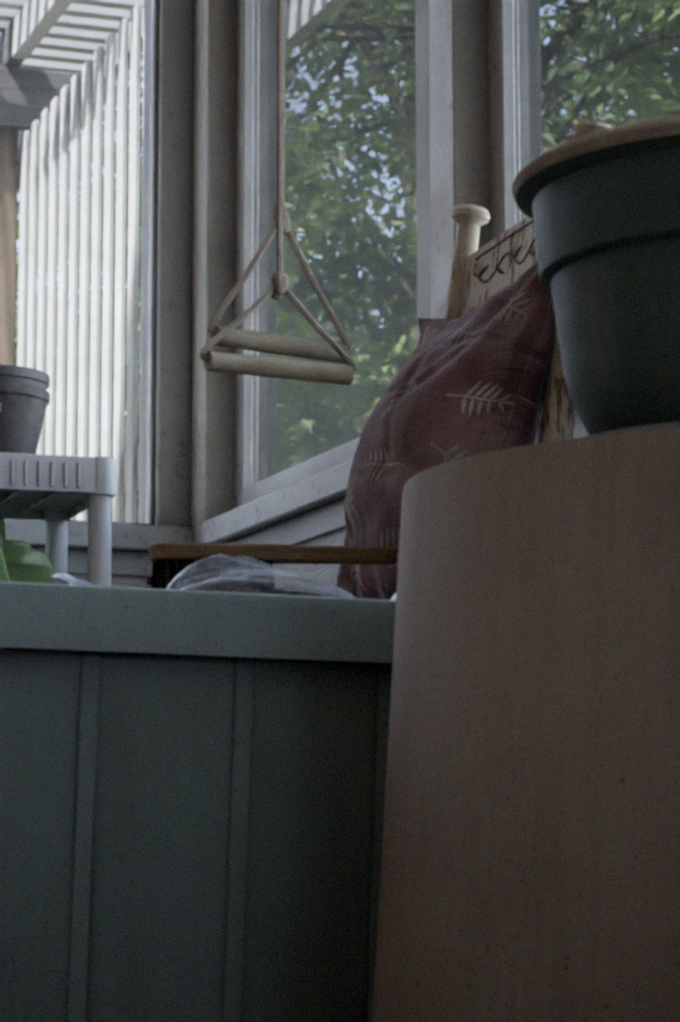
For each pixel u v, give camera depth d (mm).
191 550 2607
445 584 1554
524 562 1494
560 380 2724
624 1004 1404
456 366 2774
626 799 1425
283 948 1884
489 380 2736
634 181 1642
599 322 1676
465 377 2759
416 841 1549
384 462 2801
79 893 1844
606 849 1426
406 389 2842
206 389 4563
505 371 2724
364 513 2837
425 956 1520
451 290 3109
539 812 1457
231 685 1889
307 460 4191
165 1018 1857
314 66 4370
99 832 1855
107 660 1867
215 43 4654
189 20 4755
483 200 3526
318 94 4343
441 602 1555
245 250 4568
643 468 1456
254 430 4557
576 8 3384
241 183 4594
